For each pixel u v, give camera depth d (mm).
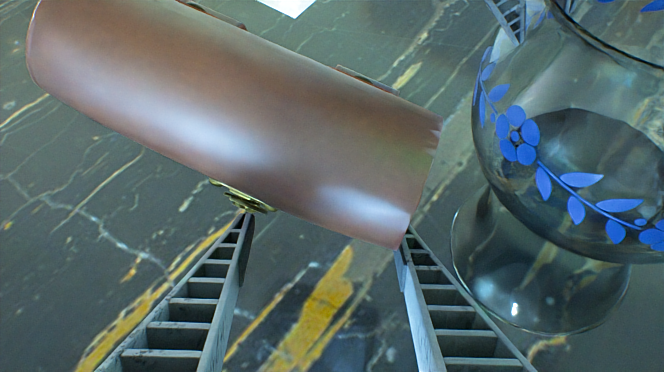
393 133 131
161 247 410
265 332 370
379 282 388
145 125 139
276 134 132
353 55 519
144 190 439
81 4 137
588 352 356
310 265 397
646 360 352
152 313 126
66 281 397
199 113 133
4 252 412
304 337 367
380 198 131
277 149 132
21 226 424
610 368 350
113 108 140
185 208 429
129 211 429
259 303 382
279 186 136
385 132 131
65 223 424
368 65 511
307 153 131
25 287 395
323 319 374
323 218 140
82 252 410
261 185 138
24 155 464
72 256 408
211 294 142
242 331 371
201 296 142
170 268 400
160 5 141
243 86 133
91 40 135
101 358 364
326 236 410
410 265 152
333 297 383
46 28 136
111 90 137
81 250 411
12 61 530
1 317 383
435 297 143
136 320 378
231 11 562
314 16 553
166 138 139
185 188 439
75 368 361
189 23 139
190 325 123
